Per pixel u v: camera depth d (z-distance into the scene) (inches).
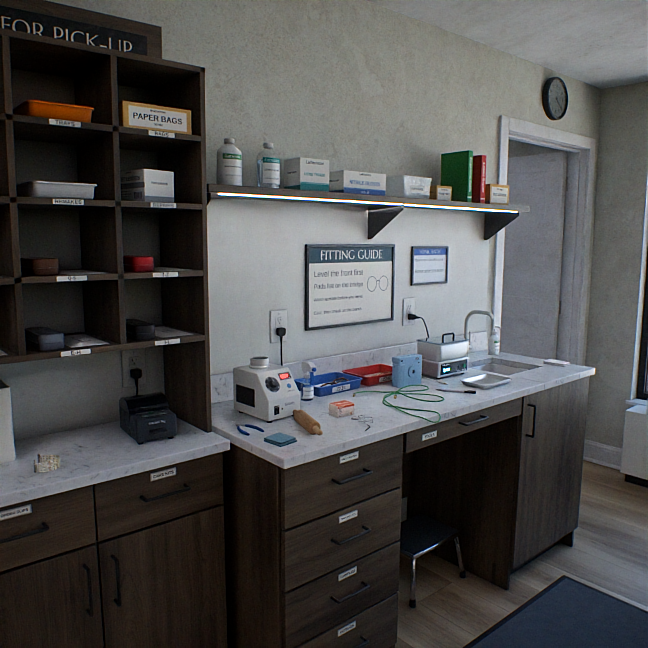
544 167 153.85
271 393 75.06
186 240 70.74
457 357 100.68
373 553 75.02
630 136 143.81
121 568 62.25
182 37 75.67
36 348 59.55
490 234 120.08
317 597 69.37
